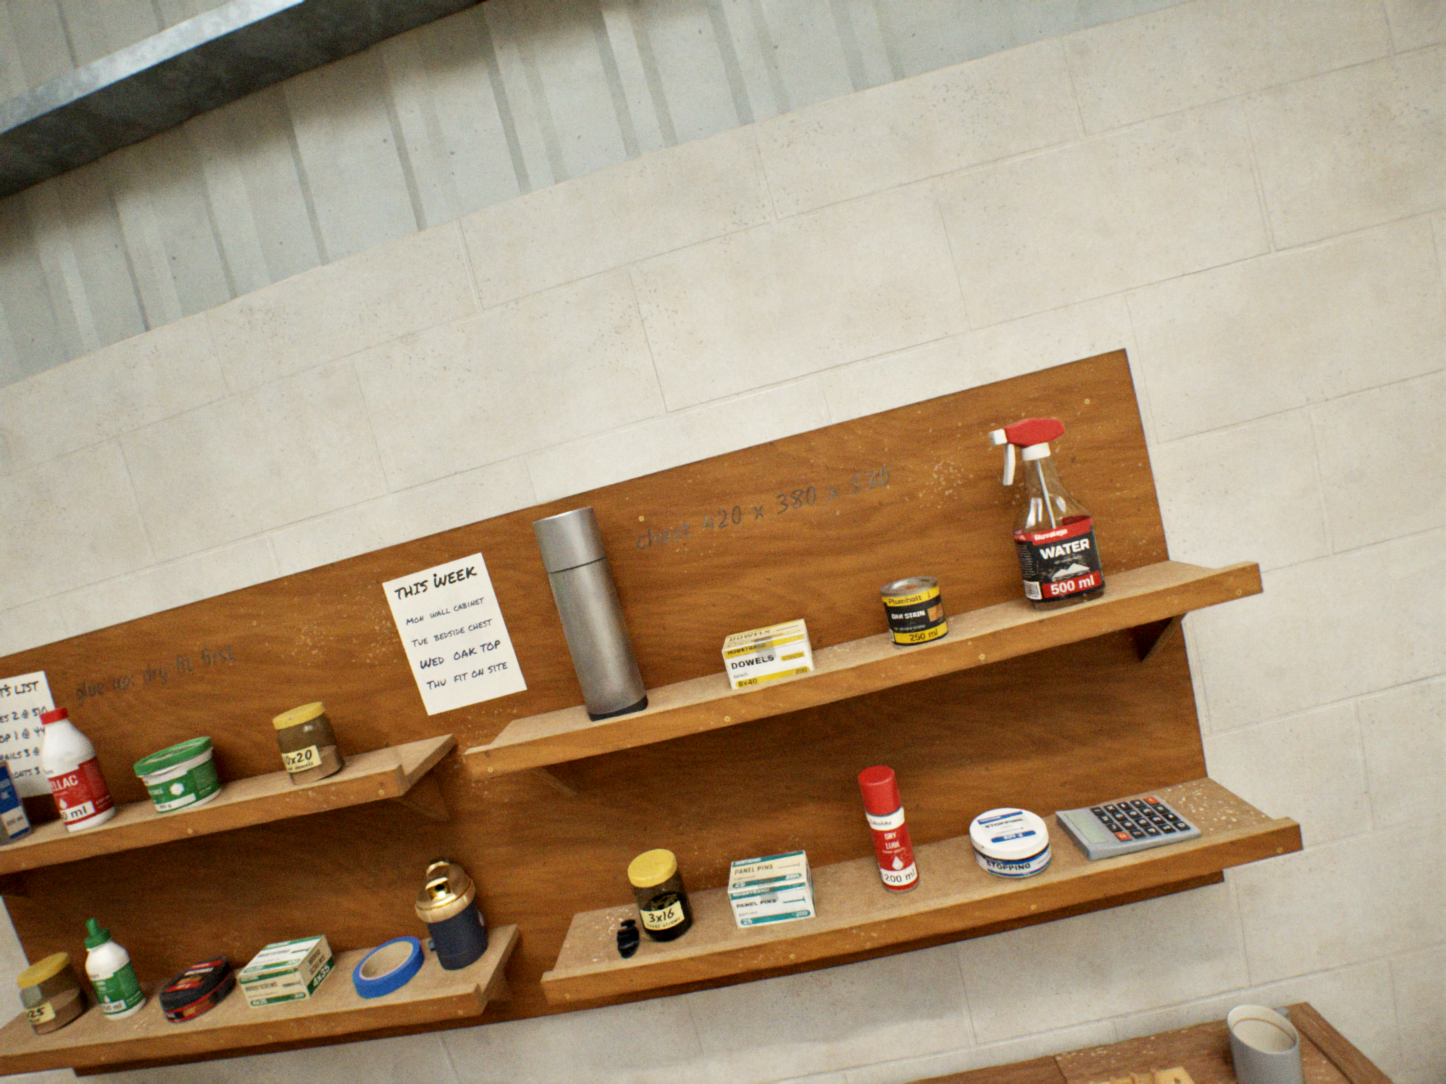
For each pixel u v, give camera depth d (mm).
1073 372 855
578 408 938
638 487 920
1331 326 839
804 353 904
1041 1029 978
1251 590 707
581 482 948
